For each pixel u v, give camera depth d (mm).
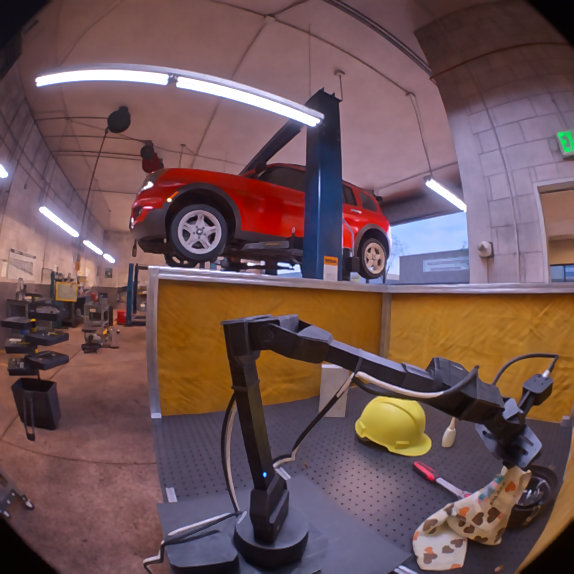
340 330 1304
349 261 2523
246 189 2924
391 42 1933
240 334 286
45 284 4825
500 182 1342
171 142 4553
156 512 937
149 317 820
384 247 4173
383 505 438
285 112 1750
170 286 903
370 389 258
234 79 2932
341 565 249
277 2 1580
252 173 3022
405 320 1359
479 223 1526
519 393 735
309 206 2505
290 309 1157
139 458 1430
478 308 984
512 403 236
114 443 1517
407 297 1358
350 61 2489
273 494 298
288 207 3113
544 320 691
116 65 1031
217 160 5494
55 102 2308
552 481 207
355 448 728
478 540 200
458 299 1082
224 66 2643
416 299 1301
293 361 1159
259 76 2892
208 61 2508
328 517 395
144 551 591
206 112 3692
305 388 1191
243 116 3875
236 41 2193
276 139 3558
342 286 1266
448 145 4010
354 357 280
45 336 1509
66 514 549
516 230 1256
